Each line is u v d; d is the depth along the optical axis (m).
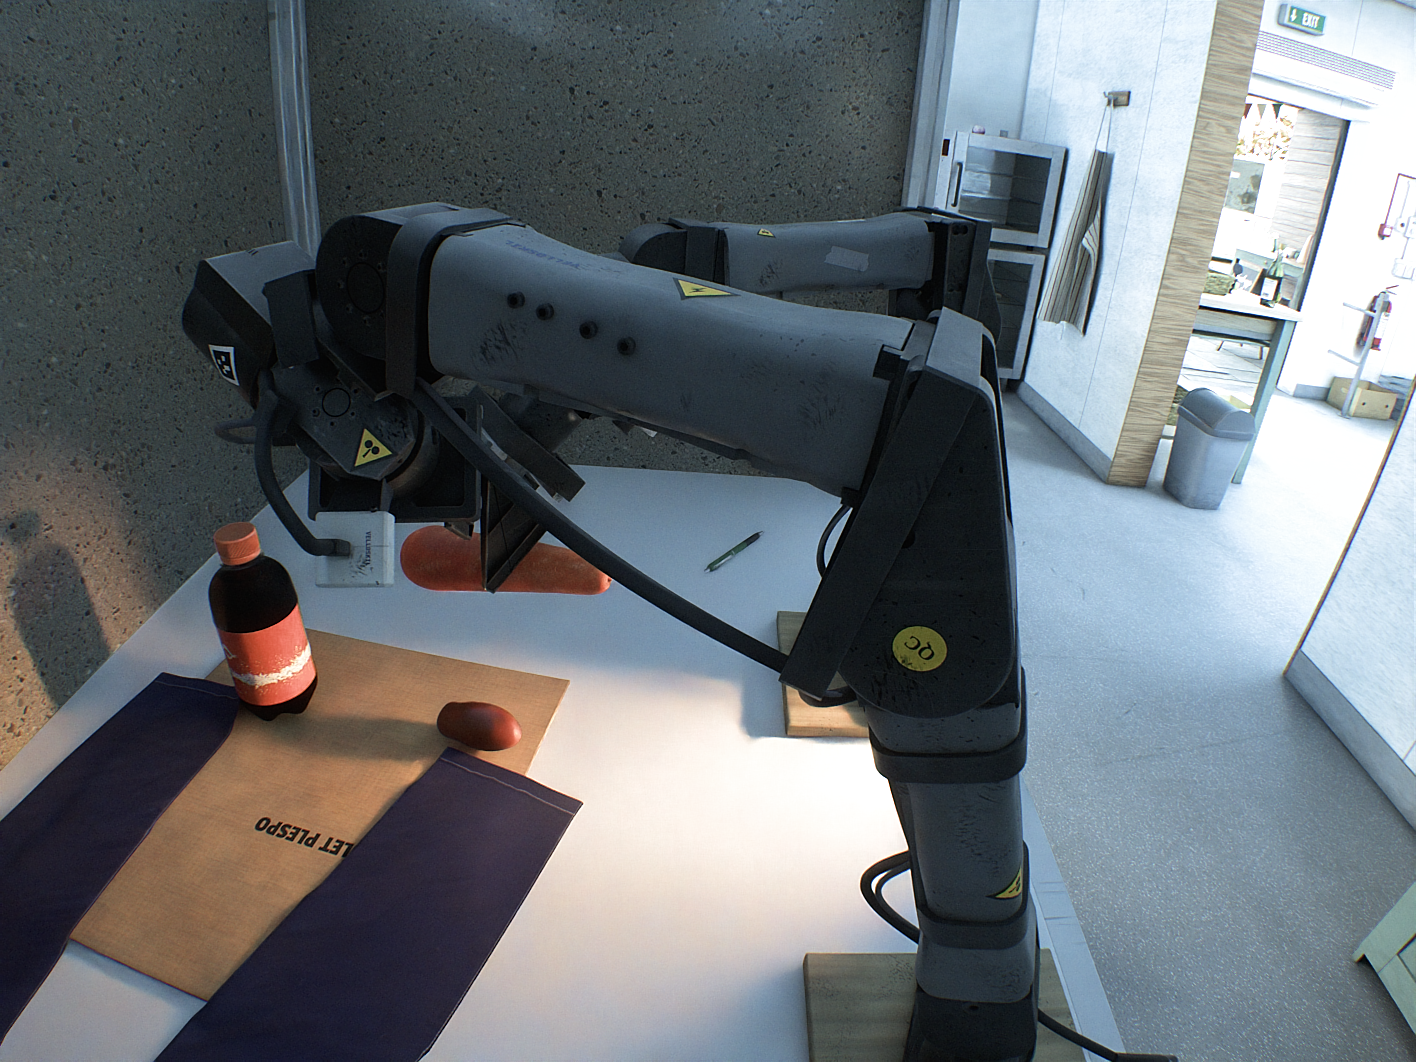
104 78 0.628
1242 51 2.419
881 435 0.232
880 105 0.976
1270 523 3.048
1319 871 1.418
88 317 0.666
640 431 1.213
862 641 0.249
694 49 0.950
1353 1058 1.028
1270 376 3.168
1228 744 1.805
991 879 0.297
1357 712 1.753
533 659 0.799
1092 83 3.399
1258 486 3.424
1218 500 3.109
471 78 0.970
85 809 0.542
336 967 0.463
